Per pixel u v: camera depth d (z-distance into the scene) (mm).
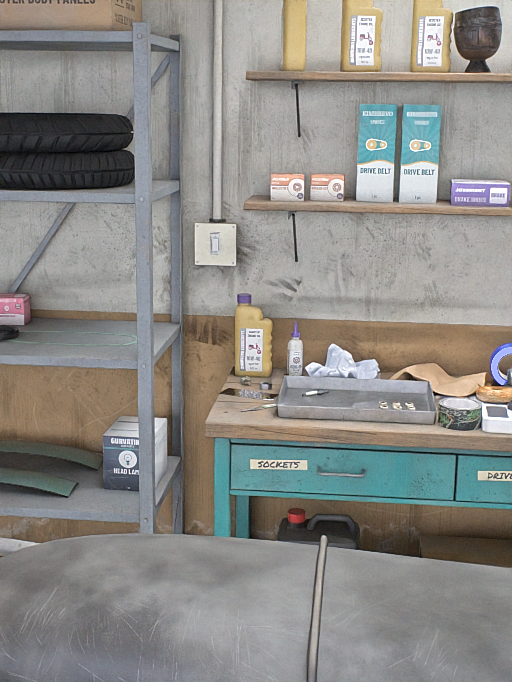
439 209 2624
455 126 2782
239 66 2806
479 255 2857
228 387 2772
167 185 2683
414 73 2571
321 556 952
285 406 2498
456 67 2746
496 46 2579
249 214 2899
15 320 2908
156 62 2828
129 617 844
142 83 2372
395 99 2782
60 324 2926
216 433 2470
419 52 2633
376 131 2691
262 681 804
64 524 3189
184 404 3054
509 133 2771
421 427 2451
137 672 822
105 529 3178
